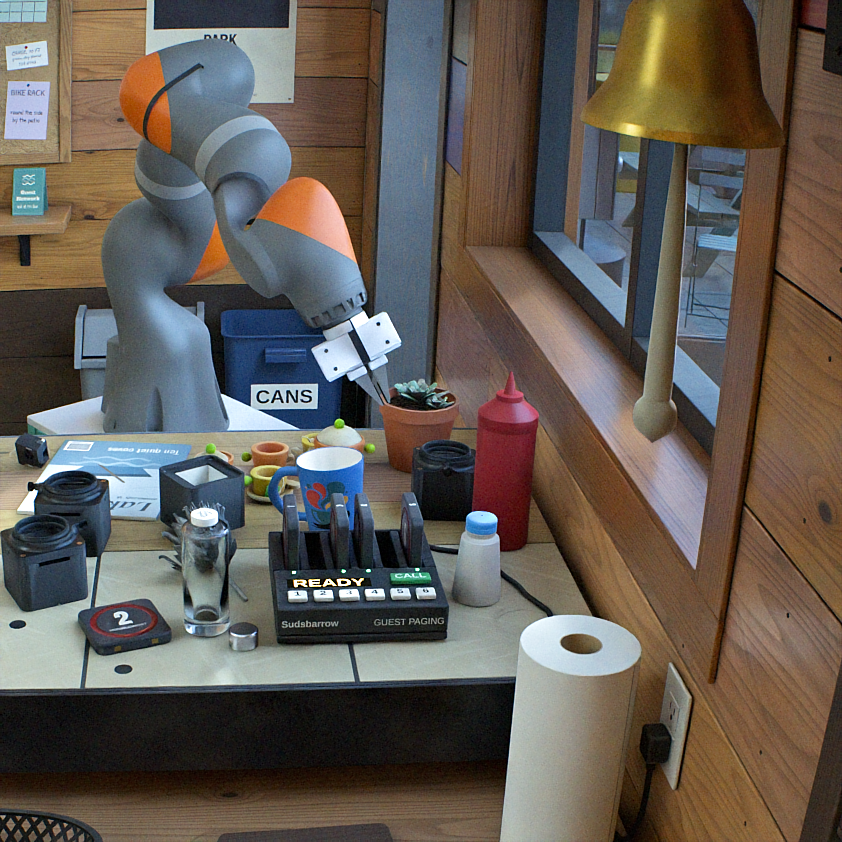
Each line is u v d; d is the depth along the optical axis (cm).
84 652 160.2
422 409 208.8
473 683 158.1
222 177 193.4
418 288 396.2
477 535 171.3
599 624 146.5
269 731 157.1
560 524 194.3
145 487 201.2
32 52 384.1
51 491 179.5
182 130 198.7
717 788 133.7
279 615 161.5
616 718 140.8
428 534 192.5
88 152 402.6
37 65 386.0
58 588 168.7
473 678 159.0
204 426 255.0
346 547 170.5
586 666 138.6
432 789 166.7
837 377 105.0
